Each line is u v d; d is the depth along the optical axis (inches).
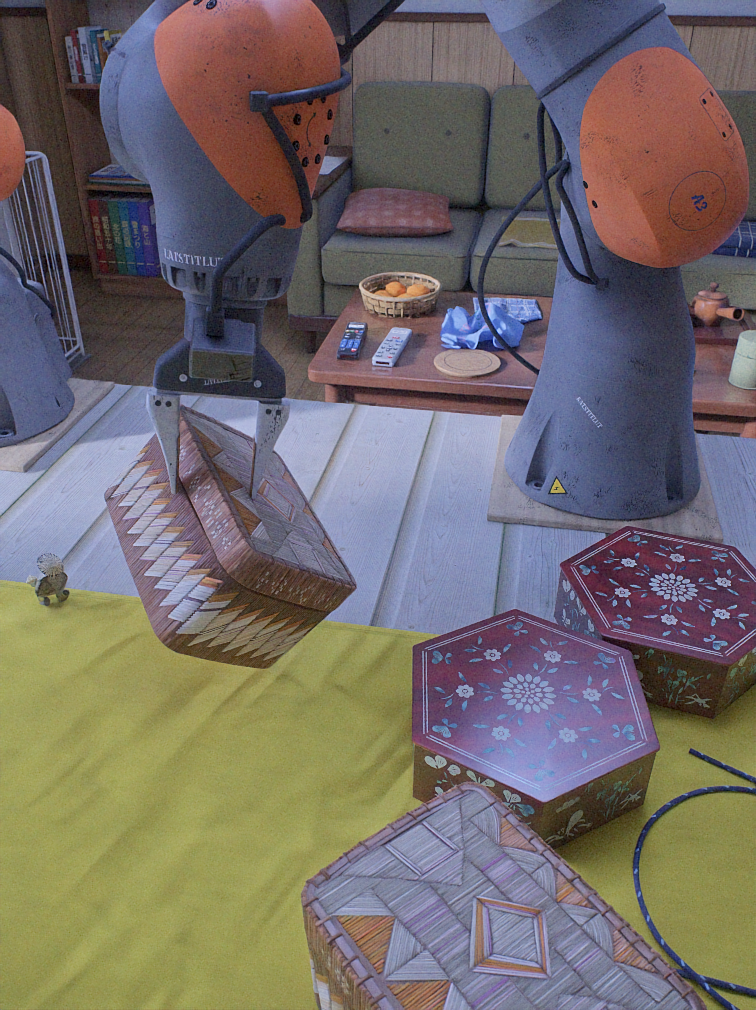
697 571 32.53
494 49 130.88
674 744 28.85
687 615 30.33
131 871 24.83
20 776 27.68
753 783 27.50
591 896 19.39
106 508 41.10
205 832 25.93
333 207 123.87
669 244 32.79
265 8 21.12
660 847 25.52
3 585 36.03
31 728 29.39
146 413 49.57
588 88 31.04
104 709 30.14
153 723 29.59
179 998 21.81
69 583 36.21
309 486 42.82
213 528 26.52
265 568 25.99
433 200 120.50
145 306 145.61
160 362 25.76
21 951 22.83
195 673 31.65
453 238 118.51
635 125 30.87
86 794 27.09
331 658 32.34
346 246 116.57
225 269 21.61
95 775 27.72
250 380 22.74
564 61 31.01
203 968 22.46
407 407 100.28
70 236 159.15
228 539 26.03
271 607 27.31
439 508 41.15
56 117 148.09
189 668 31.87
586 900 19.37
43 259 140.21
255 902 24.02
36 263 141.79
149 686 31.09
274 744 28.82
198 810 26.60
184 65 21.53
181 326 137.85
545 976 17.89
